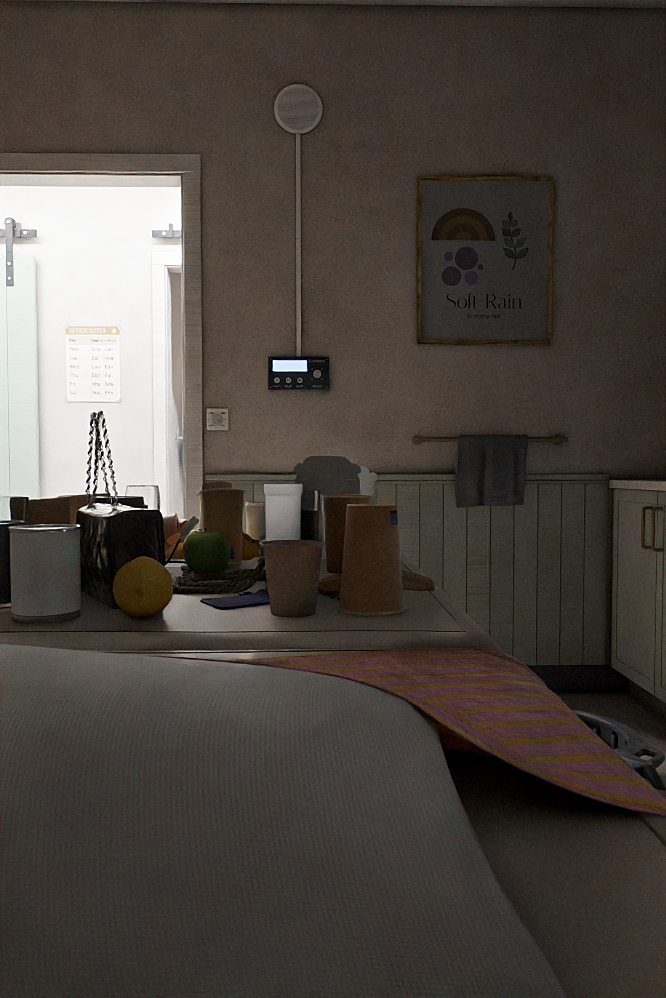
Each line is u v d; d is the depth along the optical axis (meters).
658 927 0.296
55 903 0.188
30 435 4.215
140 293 4.254
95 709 0.256
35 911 0.186
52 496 4.290
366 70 2.936
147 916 0.187
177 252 4.239
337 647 0.824
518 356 2.994
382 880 0.206
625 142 2.968
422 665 0.688
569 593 3.028
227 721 0.267
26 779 0.220
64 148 2.925
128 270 4.247
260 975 0.177
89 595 1.057
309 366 2.963
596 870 0.337
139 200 4.233
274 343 2.972
